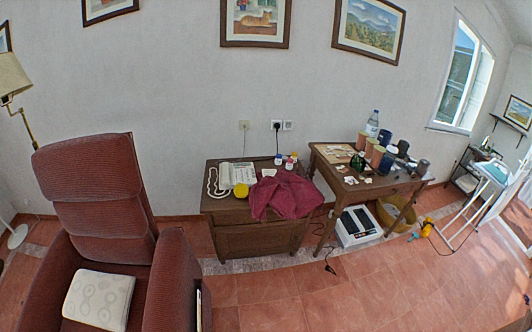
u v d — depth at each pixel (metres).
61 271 0.486
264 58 0.849
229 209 0.809
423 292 0.886
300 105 1.042
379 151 0.873
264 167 1.091
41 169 0.409
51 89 0.625
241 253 1.117
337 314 0.887
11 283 0.514
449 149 1.548
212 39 0.748
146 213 0.687
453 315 0.651
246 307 0.945
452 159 1.688
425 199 1.763
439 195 1.823
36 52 0.445
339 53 0.864
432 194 1.842
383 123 1.198
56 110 0.713
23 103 0.572
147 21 0.614
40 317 0.268
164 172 1.169
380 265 1.145
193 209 1.420
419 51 0.847
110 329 0.382
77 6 0.416
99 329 0.398
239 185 0.833
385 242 1.318
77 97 0.725
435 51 0.836
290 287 1.061
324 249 1.303
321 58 0.878
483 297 0.636
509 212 1.371
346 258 1.227
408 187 0.953
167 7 0.596
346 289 1.023
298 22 0.743
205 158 1.161
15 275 0.591
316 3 0.679
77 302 0.388
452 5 0.559
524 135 0.746
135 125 0.935
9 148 0.675
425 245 1.234
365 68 0.929
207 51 0.781
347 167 0.947
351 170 0.924
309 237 1.400
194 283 0.735
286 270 1.166
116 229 0.583
